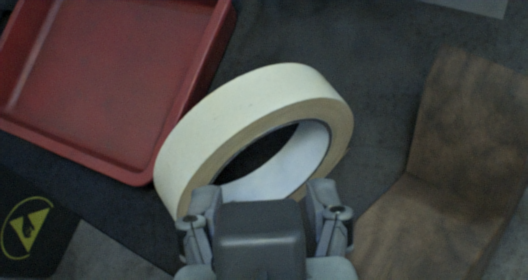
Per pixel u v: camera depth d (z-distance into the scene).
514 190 0.286
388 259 0.275
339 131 0.337
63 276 1.514
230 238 0.153
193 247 0.218
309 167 0.359
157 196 0.421
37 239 1.416
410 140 0.359
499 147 0.281
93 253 1.494
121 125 0.448
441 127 0.298
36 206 1.371
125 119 0.448
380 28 0.388
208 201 0.257
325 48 0.400
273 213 0.164
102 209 0.437
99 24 0.489
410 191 0.311
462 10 0.368
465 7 0.368
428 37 0.373
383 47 0.384
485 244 0.280
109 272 1.459
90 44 0.487
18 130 0.448
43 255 1.456
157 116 0.437
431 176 0.315
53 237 1.464
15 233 1.343
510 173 0.283
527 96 0.269
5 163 0.495
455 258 0.271
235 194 0.363
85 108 0.468
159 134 0.431
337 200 0.252
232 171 0.402
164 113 0.435
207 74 0.415
